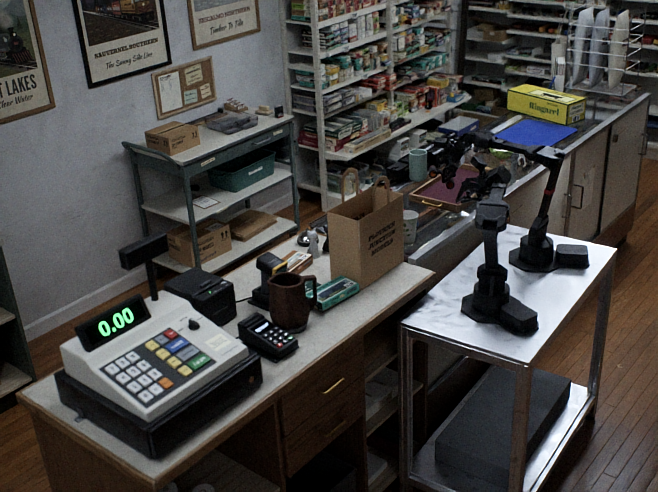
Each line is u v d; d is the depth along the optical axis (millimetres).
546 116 4191
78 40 4084
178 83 4651
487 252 2614
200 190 4756
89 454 2221
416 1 6086
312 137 5461
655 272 4626
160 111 4602
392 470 3144
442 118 7068
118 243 4622
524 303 2825
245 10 4918
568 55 4602
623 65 4455
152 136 4301
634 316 4228
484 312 2754
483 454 2995
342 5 5209
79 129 4223
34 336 4322
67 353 2195
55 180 4189
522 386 2576
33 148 4043
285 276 2580
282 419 2409
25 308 4247
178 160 4201
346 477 2787
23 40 3847
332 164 5630
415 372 3130
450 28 6233
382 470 3138
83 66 4145
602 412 3556
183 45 4620
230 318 2656
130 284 4756
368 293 2775
